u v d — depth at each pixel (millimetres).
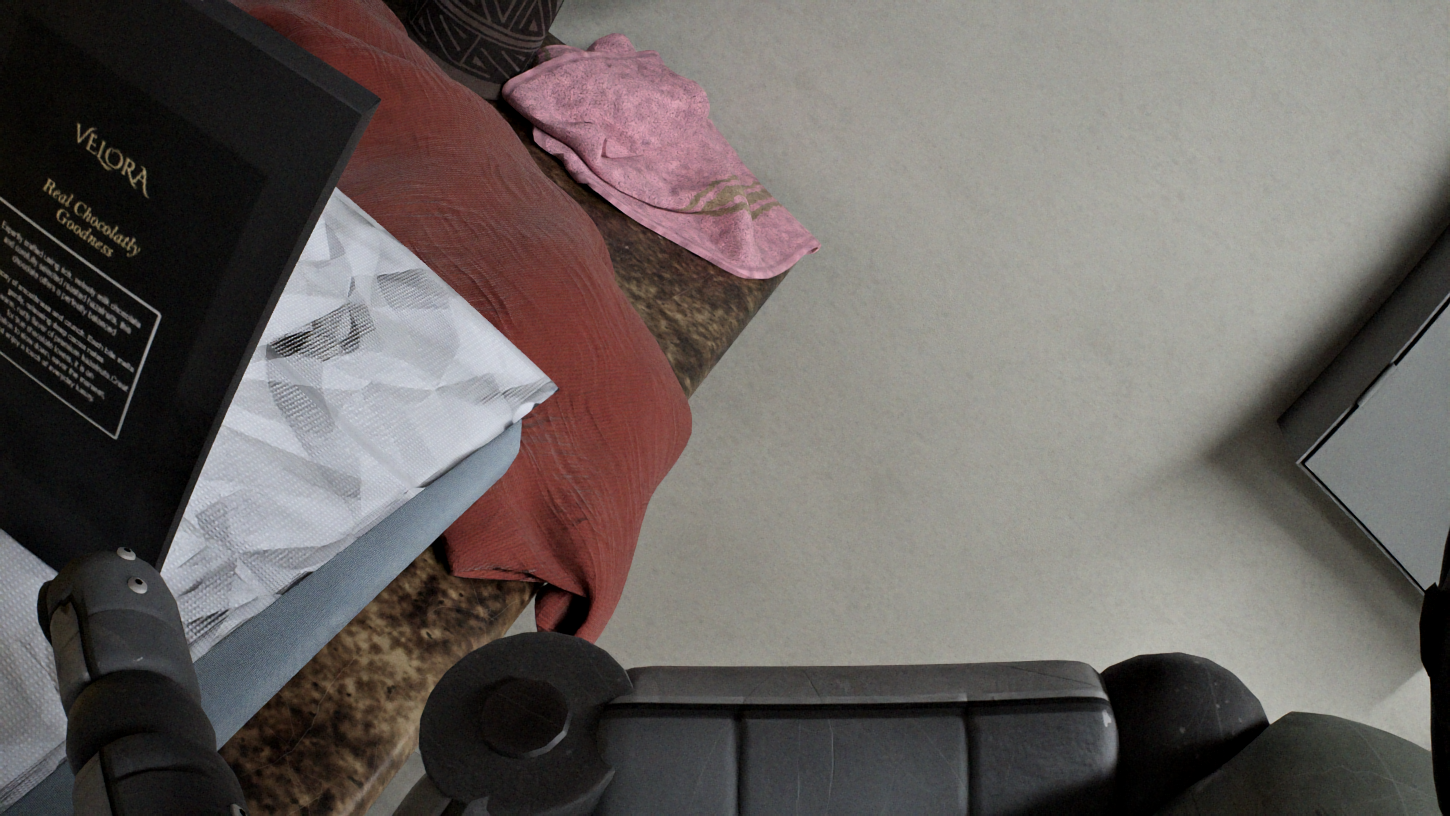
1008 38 964
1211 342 1010
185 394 189
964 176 1020
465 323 389
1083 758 76
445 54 805
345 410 319
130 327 183
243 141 165
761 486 1189
